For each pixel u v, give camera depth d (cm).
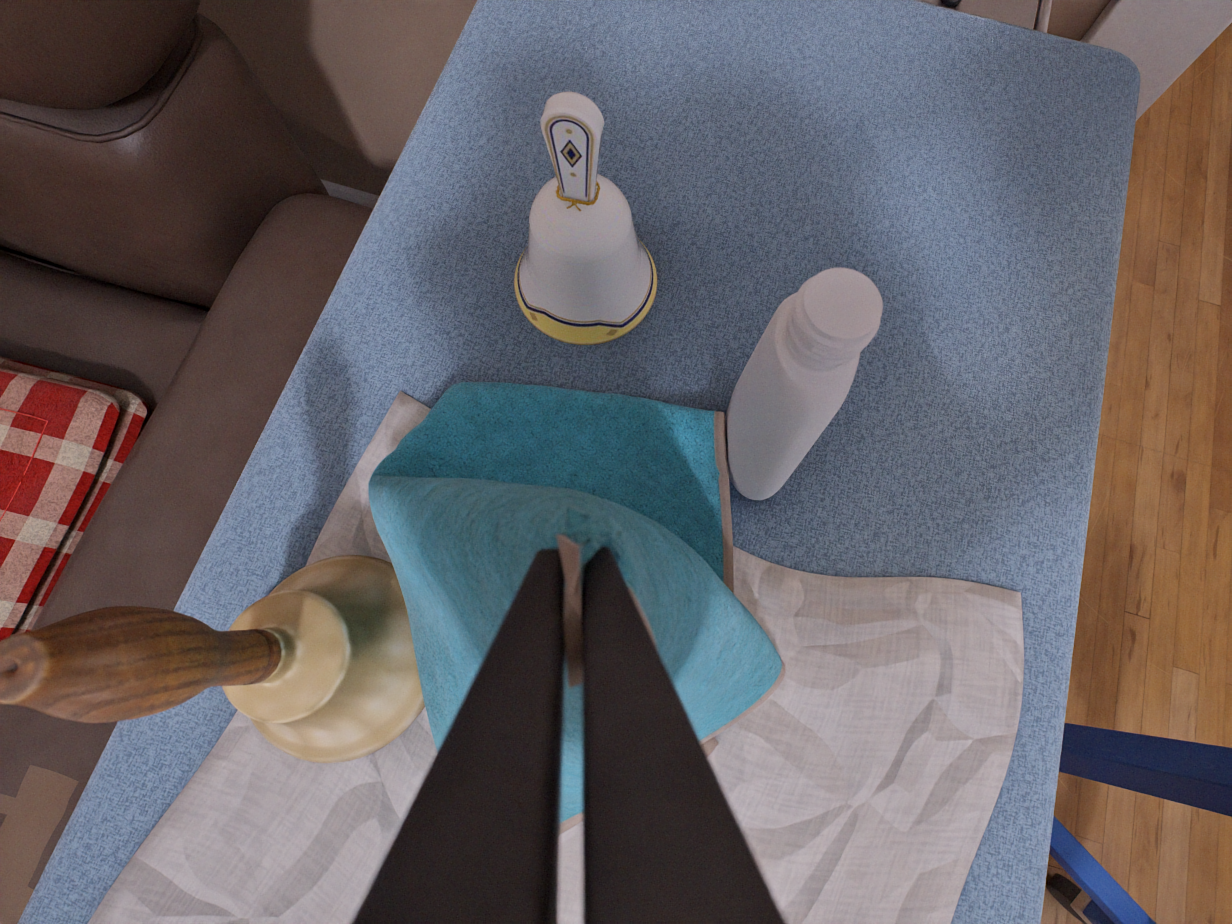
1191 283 136.3
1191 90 150.7
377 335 32.3
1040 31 38.9
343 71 96.4
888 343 32.8
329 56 94.4
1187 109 149.1
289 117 110.5
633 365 32.1
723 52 37.6
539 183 34.9
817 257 34.0
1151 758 55.3
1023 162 36.0
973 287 33.7
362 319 32.5
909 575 29.6
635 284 31.3
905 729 27.7
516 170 35.1
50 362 75.6
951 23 38.6
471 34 37.6
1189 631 116.2
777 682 26.8
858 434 31.4
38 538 63.8
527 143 35.6
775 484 26.4
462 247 33.7
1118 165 36.0
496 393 29.9
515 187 34.8
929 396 32.0
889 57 37.8
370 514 29.7
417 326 32.5
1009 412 31.9
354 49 91.7
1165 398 128.7
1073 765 65.3
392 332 32.3
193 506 56.6
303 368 31.7
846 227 34.6
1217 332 133.2
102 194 60.6
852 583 29.3
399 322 32.5
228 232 68.2
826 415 20.6
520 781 6.3
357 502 29.8
